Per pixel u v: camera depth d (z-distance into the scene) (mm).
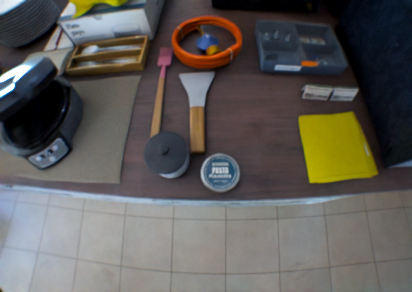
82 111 486
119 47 552
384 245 1278
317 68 485
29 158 385
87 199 1521
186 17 623
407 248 1256
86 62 541
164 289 1245
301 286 1215
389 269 1209
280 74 511
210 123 459
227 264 1309
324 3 656
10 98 301
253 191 395
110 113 478
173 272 1296
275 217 1429
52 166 418
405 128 330
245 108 472
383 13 364
